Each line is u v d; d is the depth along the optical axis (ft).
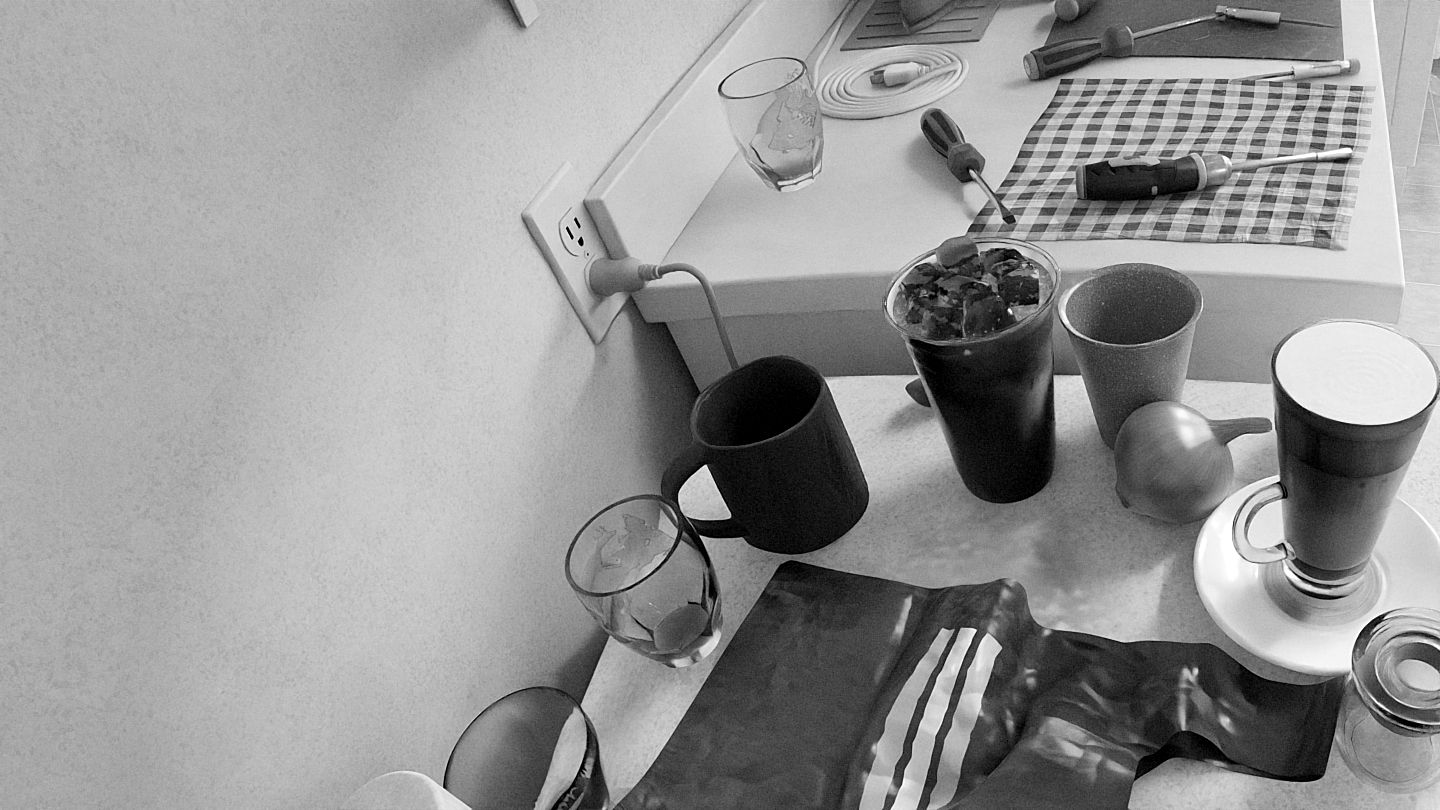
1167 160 2.106
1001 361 1.576
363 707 1.583
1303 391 1.325
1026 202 2.204
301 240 1.299
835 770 1.688
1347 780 1.639
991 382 1.615
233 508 1.268
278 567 1.365
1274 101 2.402
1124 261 2.065
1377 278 2.003
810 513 1.839
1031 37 2.688
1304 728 1.628
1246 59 2.543
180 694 1.218
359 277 1.425
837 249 2.170
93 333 1.017
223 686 1.290
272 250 1.253
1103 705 1.694
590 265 2.012
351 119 1.338
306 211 1.296
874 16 2.845
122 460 1.085
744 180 2.380
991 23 2.763
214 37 1.084
